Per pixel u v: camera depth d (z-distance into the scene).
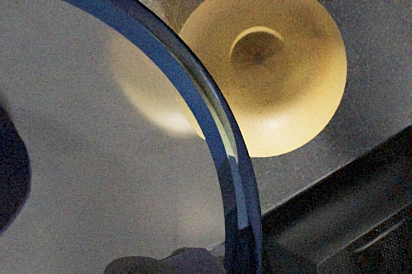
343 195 1.421
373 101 0.395
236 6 0.262
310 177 0.380
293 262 1.283
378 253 1.557
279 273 1.374
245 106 0.259
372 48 0.387
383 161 1.511
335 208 1.378
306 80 0.257
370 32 0.384
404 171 1.430
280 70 0.258
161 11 0.314
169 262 0.098
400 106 0.407
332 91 0.267
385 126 0.404
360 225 1.281
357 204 1.363
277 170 0.367
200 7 0.277
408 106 0.411
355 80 0.384
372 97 0.394
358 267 1.531
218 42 0.260
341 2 0.369
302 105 0.259
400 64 0.401
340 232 1.281
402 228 1.433
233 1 0.263
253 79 0.260
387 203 1.326
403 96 0.407
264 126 0.261
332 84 0.265
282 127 0.263
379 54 0.390
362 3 0.377
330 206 1.394
